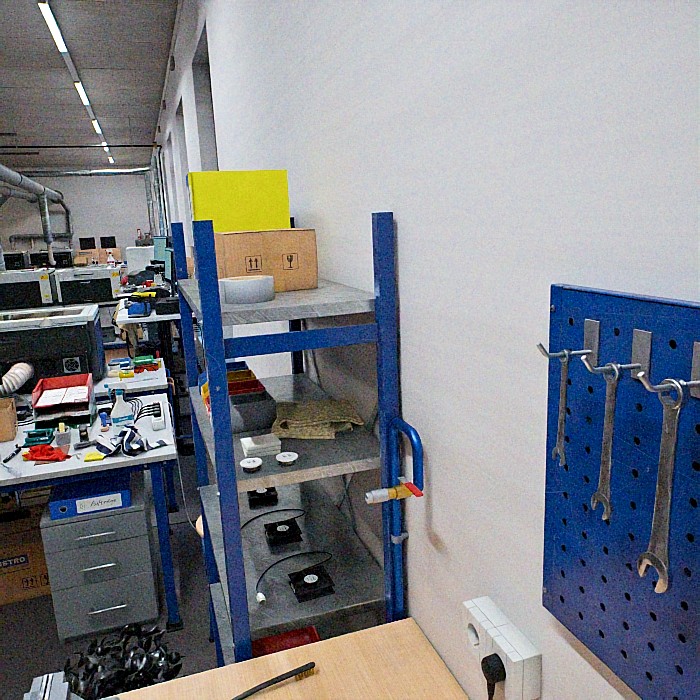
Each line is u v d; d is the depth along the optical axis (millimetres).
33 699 1057
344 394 1759
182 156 6823
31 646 2707
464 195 992
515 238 870
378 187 1339
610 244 695
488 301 958
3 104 8600
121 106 9134
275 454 1428
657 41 604
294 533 1733
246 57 2578
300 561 1636
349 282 1603
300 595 1479
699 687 618
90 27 5466
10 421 2830
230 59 2958
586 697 831
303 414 1607
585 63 701
